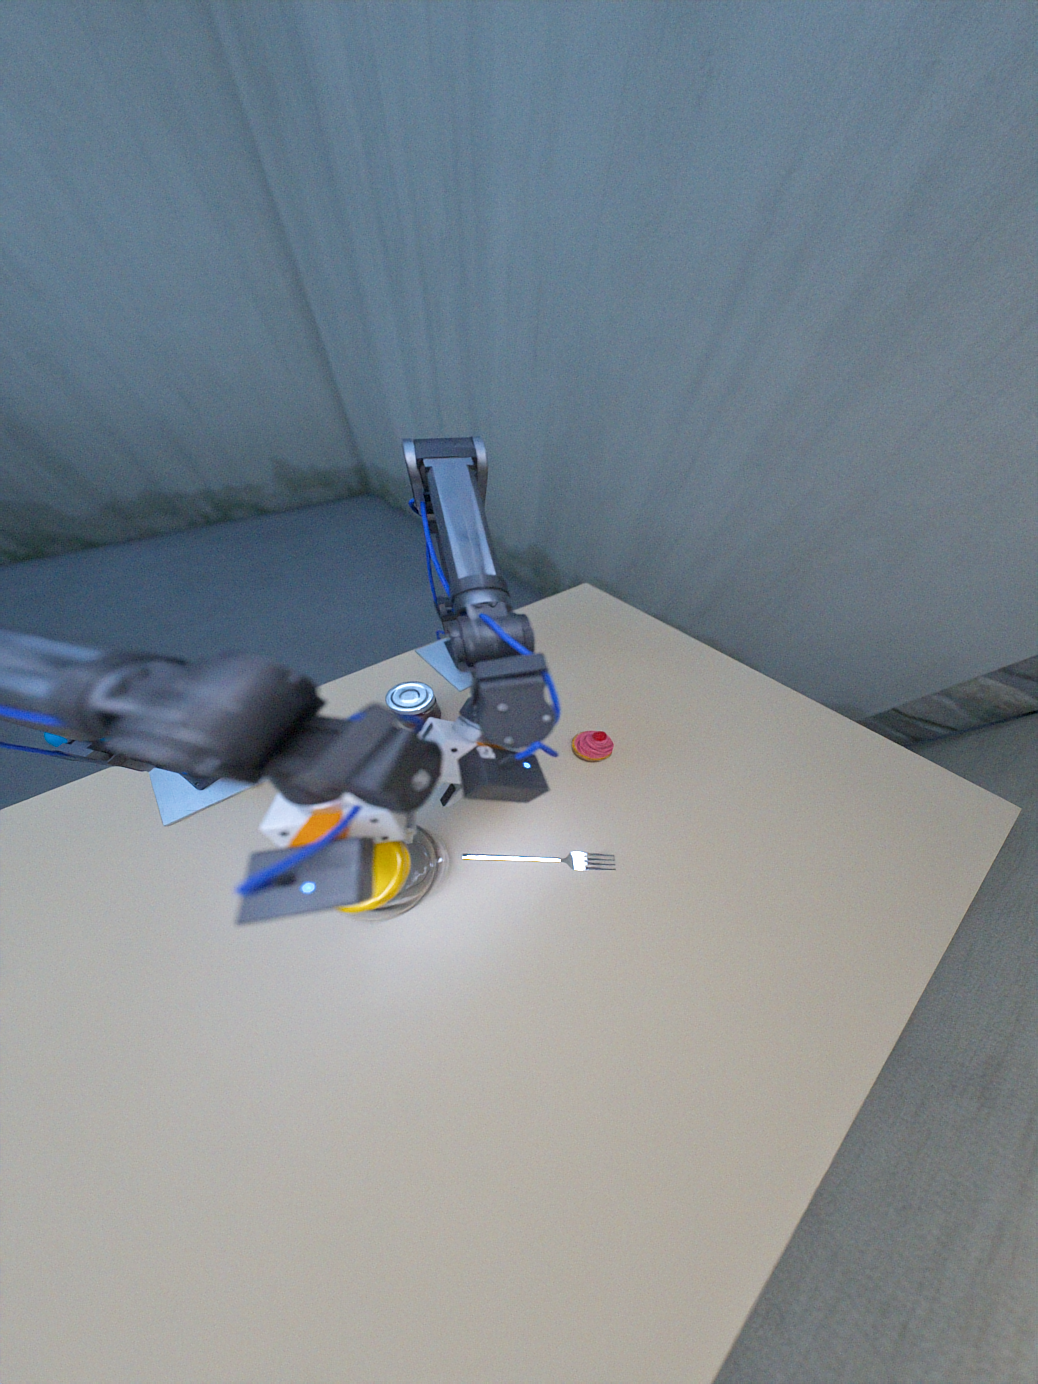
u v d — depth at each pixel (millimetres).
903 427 760
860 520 902
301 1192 288
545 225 1011
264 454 2606
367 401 2323
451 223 1204
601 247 949
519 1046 345
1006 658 860
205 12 1396
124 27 1344
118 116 1460
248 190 1744
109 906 419
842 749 579
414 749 199
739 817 501
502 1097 323
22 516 2206
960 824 498
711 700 646
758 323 823
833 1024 359
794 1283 312
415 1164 298
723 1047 347
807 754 571
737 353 880
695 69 680
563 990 374
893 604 956
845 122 605
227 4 1319
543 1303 258
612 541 1534
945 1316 257
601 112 801
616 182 852
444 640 736
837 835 486
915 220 612
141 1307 255
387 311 1684
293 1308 255
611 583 1695
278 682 171
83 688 148
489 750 283
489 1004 366
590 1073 334
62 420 1996
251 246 1875
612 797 518
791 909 426
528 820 494
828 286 720
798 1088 329
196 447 2380
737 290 815
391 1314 254
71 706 148
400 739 190
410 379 1865
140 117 1483
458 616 327
